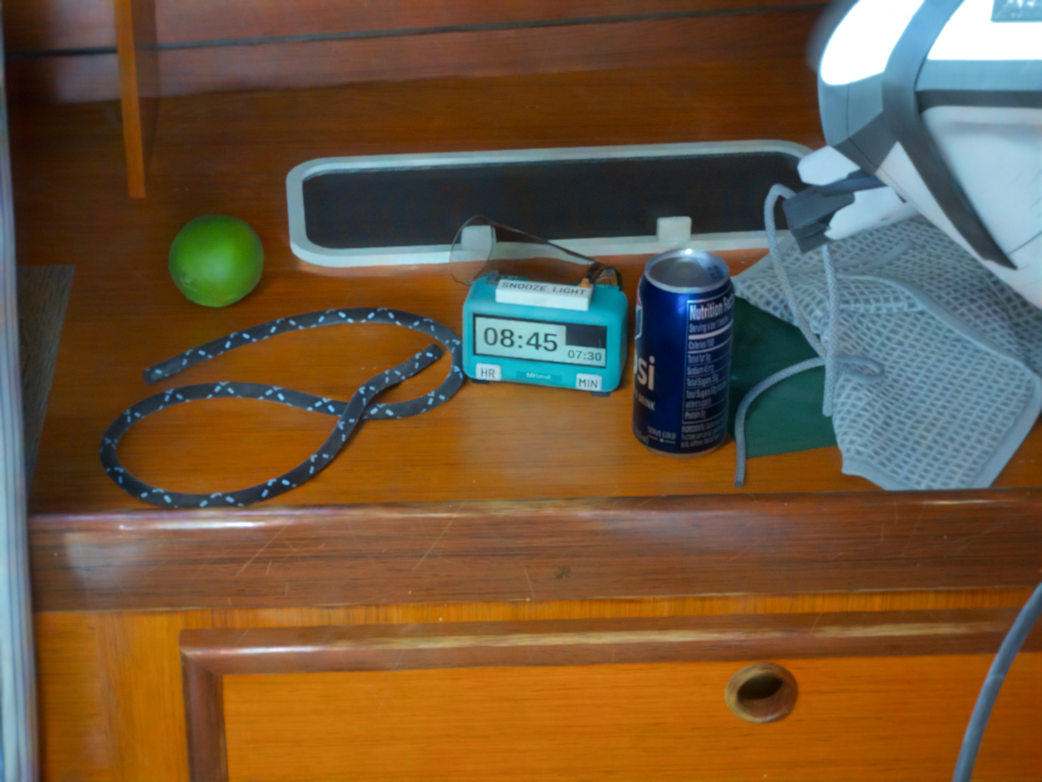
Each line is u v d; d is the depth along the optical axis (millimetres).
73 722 1550
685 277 1547
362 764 1563
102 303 1758
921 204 1127
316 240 1833
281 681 1527
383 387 1642
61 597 1481
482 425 1624
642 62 2117
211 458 1588
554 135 1997
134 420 1616
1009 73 1004
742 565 1496
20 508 1398
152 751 1565
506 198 1902
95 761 1566
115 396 1652
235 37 2049
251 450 1596
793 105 2048
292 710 1539
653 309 1540
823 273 1790
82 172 1934
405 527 1469
